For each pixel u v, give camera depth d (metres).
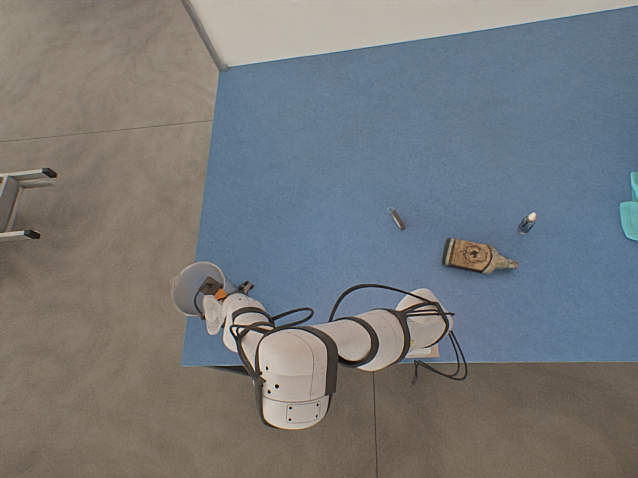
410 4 1.397
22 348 2.306
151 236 2.443
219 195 1.417
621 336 1.033
